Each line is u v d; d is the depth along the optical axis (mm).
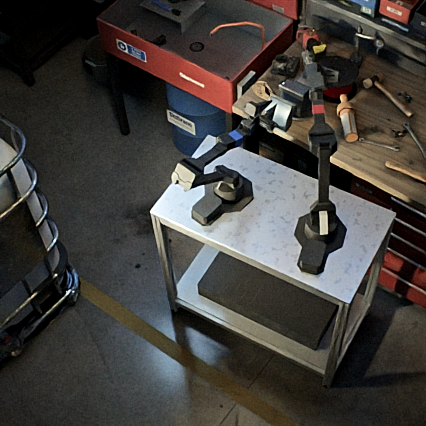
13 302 3428
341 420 3378
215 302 3619
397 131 3230
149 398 3500
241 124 2918
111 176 4320
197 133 4178
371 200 3266
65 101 4708
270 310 3469
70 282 3795
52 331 3739
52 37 4838
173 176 2759
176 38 3946
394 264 3496
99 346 3677
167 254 3323
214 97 3595
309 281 2835
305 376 3524
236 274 3596
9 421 3452
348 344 3461
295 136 3241
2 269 3165
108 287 3879
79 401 3504
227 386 3516
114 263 3965
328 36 3621
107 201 4213
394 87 3392
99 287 3881
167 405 3474
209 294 3586
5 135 4564
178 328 3716
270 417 3410
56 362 3634
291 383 3507
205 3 4004
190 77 3603
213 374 3558
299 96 3151
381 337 3621
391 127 3246
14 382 3576
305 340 3408
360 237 2940
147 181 4283
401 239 3254
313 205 2833
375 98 3355
